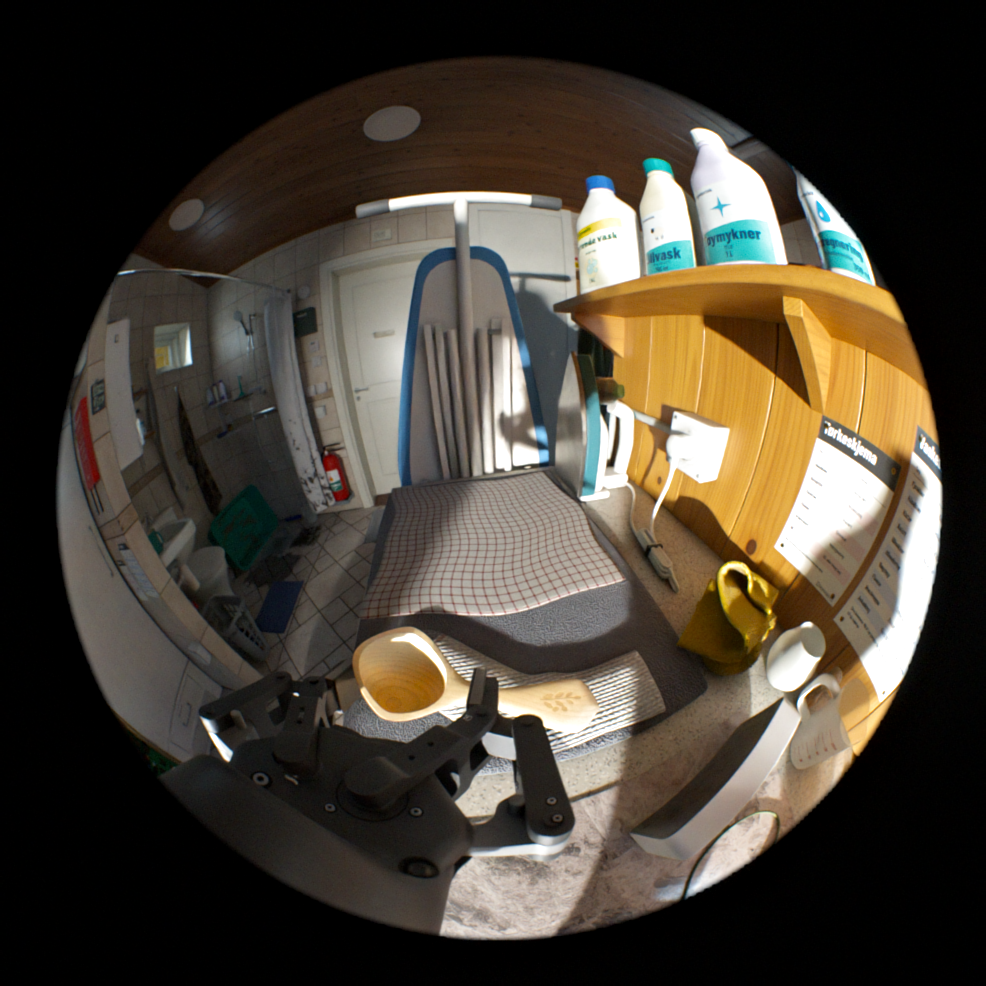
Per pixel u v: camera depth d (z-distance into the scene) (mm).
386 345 1811
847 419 101
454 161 747
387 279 1535
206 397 1248
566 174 885
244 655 846
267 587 1388
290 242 993
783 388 183
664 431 414
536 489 529
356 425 2006
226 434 1531
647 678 192
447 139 530
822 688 79
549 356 1435
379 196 939
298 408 1526
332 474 1892
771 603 198
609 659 227
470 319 420
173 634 451
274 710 74
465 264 354
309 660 995
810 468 166
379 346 1801
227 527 1537
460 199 270
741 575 263
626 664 211
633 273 294
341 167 525
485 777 142
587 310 414
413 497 527
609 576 323
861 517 93
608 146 520
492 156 729
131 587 296
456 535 417
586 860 58
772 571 229
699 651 191
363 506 2258
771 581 229
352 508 2242
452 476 607
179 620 421
